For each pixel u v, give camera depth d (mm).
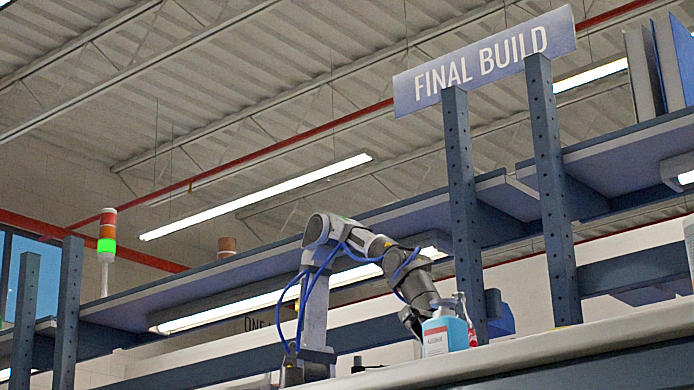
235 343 8491
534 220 2909
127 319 3684
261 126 9216
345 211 10048
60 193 9275
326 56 8144
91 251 9362
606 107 9071
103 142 9419
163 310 3588
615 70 6343
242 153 9646
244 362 3072
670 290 2425
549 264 2446
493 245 2972
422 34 7765
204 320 3581
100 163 9734
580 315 2409
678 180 2561
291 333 8132
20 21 7526
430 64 4705
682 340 1275
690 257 1441
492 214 2794
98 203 9580
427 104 4647
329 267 2143
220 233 10721
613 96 8839
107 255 3786
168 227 8530
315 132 7083
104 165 9765
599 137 2529
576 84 6491
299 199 10498
